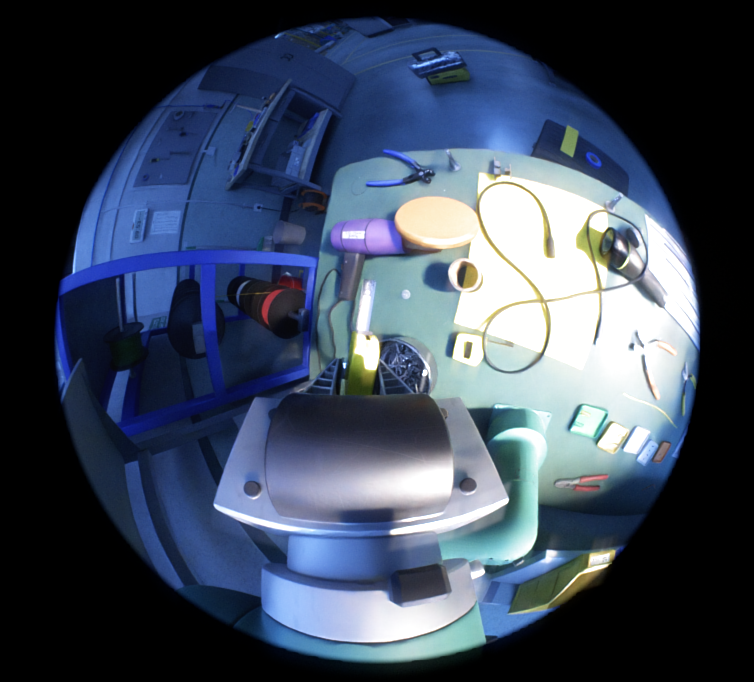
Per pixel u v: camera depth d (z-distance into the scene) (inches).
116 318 13.58
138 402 10.64
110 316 10.86
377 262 17.11
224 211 49.72
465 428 2.86
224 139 30.89
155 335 25.79
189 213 38.13
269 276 78.87
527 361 11.45
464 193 11.49
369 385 5.35
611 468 5.77
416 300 15.72
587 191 5.41
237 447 2.18
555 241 8.55
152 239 29.42
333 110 41.70
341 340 21.38
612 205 3.97
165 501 5.18
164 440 9.03
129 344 10.52
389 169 14.28
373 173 15.27
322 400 2.32
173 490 6.73
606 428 6.98
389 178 14.54
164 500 5.18
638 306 4.79
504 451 9.52
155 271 35.16
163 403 14.47
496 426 11.80
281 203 68.15
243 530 7.45
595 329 7.80
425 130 34.36
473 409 14.36
